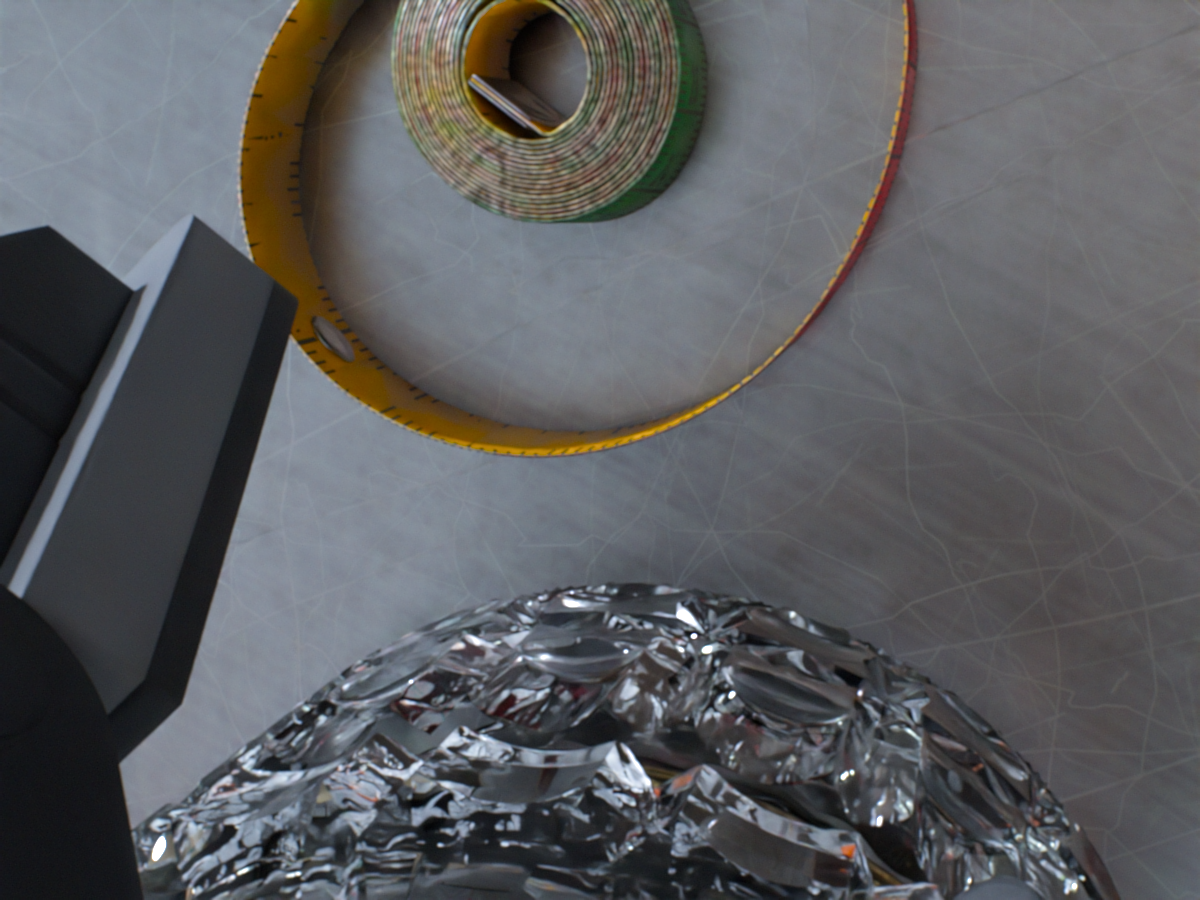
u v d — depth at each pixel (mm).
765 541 227
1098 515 218
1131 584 219
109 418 73
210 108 233
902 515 223
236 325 87
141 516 70
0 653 55
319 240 233
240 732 245
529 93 219
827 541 225
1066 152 213
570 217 207
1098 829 224
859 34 215
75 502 68
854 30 215
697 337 225
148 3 232
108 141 236
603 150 203
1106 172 212
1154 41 209
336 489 237
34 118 238
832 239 220
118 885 55
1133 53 210
